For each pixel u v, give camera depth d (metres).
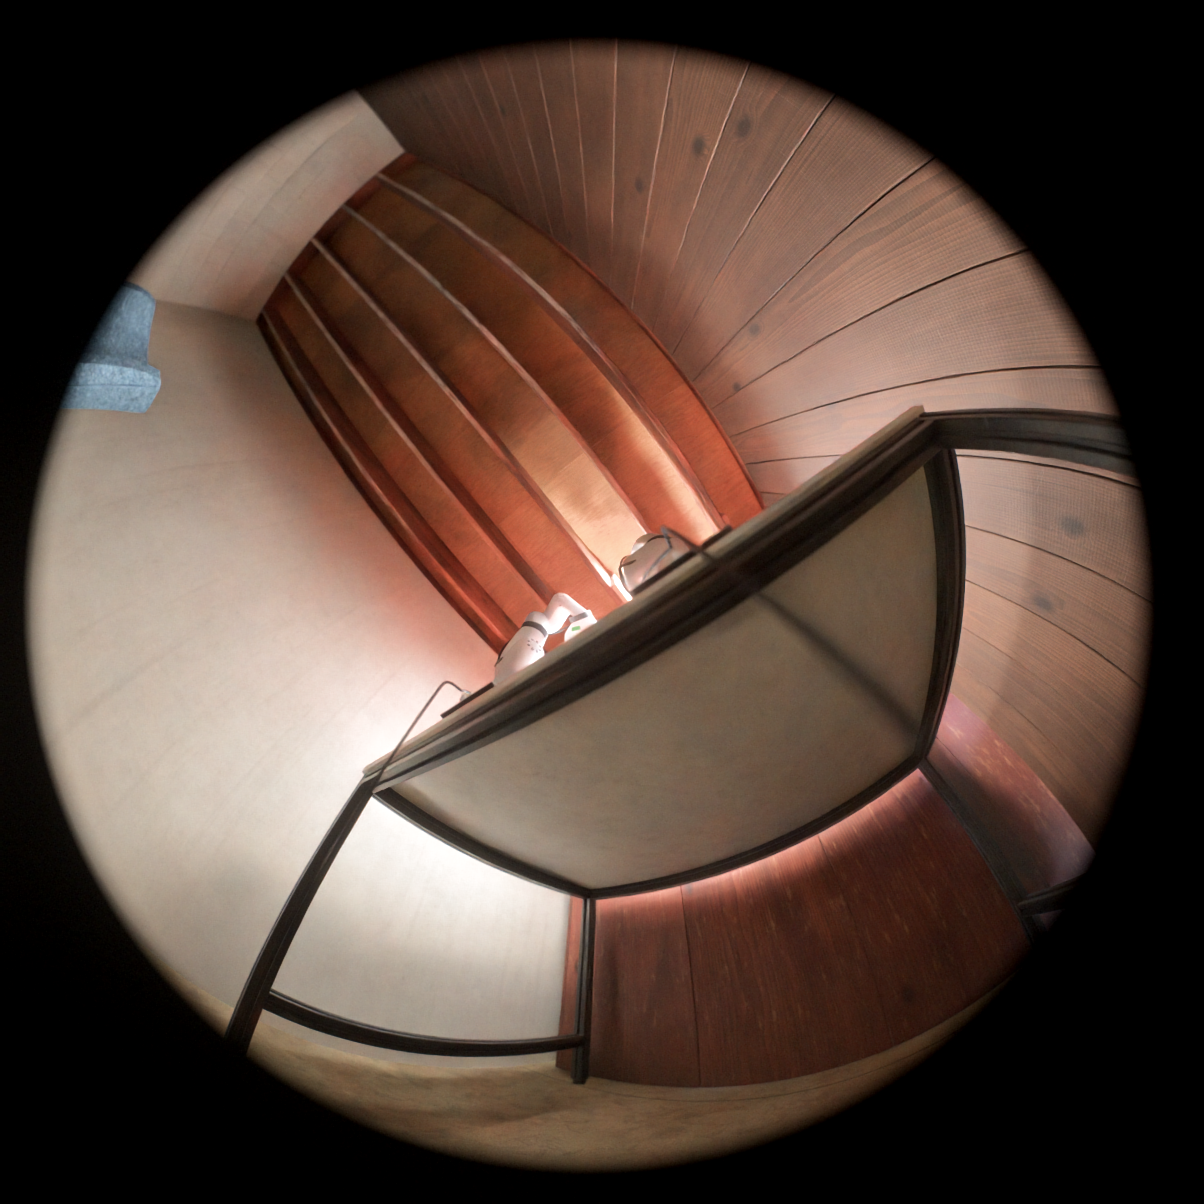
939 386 0.224
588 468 1.684
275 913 0.228
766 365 0.700
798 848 0.683
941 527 0.264
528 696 0.376
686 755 0.488
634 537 1.853
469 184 0.624
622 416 1.540
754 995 0.315
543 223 0.757
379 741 0.933
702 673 0.408
